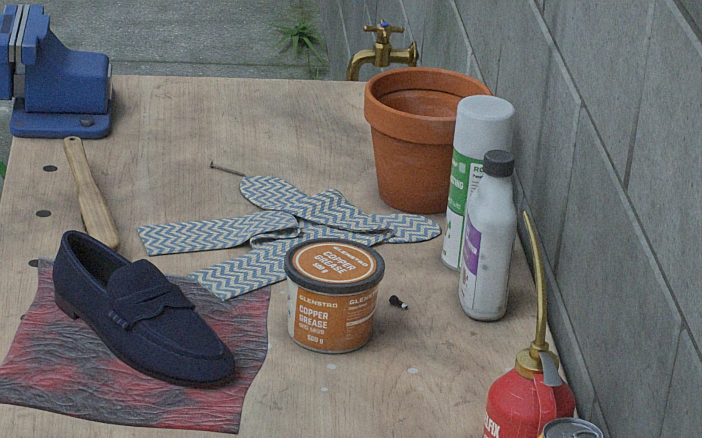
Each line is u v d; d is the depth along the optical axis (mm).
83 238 1934
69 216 2129
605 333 1777
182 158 2286
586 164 1878
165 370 1820
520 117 2228
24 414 1759
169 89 2472
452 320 1979
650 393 1604
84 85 2328
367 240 2114
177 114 2402
